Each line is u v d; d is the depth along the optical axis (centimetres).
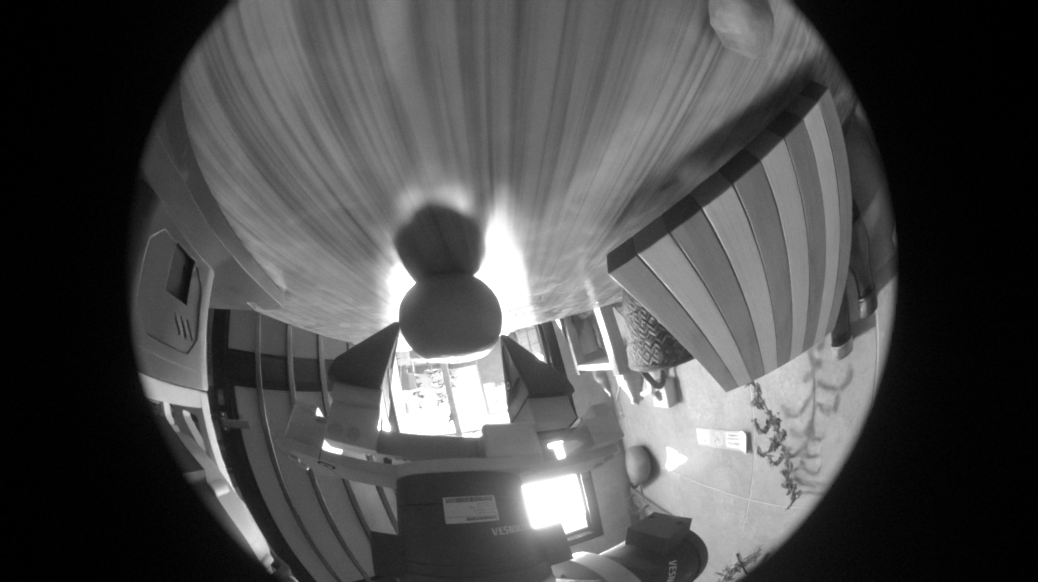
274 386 51.1
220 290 6.3
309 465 5.4
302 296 11.9
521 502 6.0
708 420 39.1
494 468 6.5
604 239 15.3
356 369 8.6
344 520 40.2
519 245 13.3
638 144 7.7
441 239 10.9
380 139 5.4
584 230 13.4
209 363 32.4
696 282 11.8
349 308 15.7
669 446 54.1
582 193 10.1
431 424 495.4
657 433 61.8
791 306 9.9
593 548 60.0
